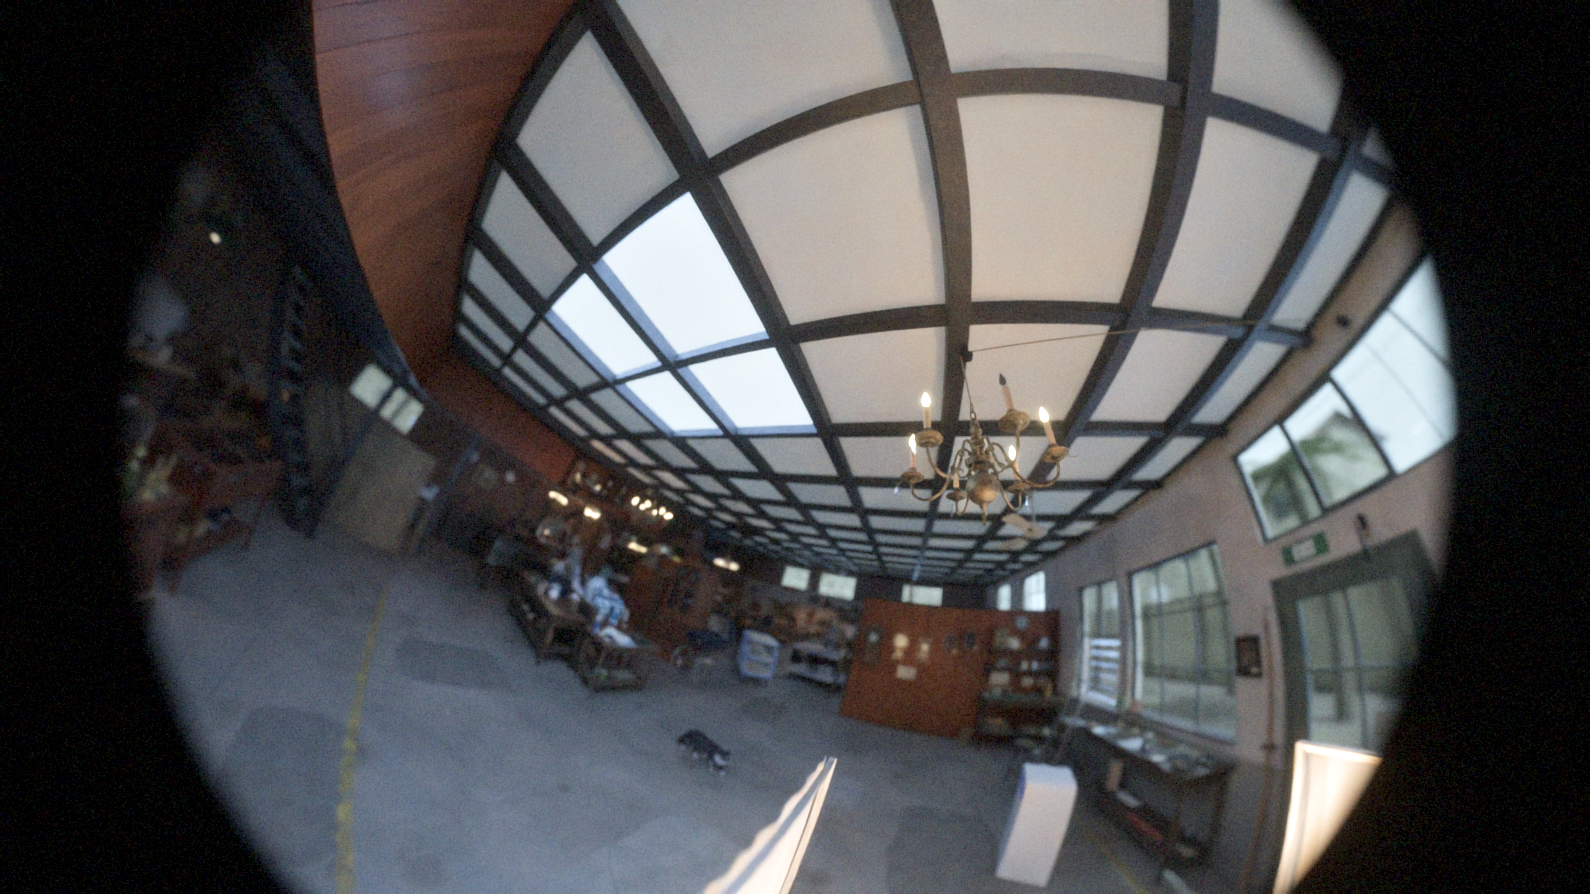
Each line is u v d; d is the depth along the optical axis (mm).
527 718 1179
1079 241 635
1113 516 2095
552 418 3969
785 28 344
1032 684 2550
